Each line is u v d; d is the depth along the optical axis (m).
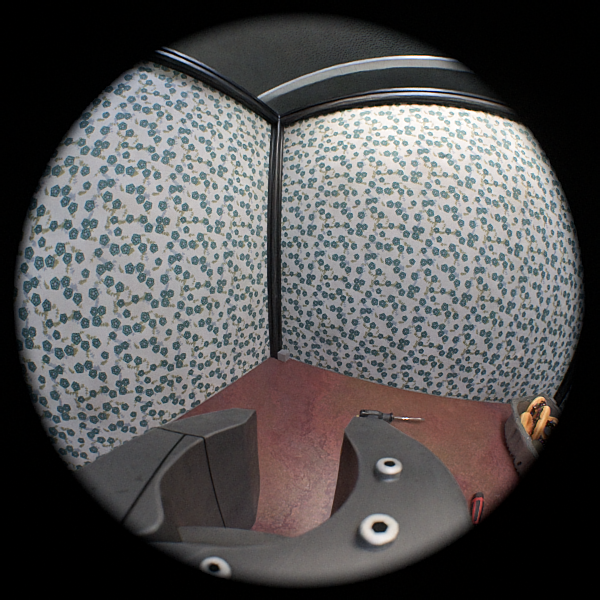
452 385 0.444
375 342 0.569
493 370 0.356
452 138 0.285
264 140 0.527
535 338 0.254
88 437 0.155
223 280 0.516
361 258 0.538
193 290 0.432
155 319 0.346
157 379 0.350
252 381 0.611
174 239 0.361
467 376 0.412
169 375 0.381
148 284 0.322
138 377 0.304
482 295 0.361
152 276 0.328
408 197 0.420
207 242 0.445
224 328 0.542
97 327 0.222
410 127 0.341
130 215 0.253
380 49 0.348
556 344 0.191
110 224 0.220
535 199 0.182
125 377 0.275
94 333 0.215
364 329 0.580
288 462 0.318
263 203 0.604
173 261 0.370
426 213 0.406
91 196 0.165
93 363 0.209
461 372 0.423
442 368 0.459
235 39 0.304
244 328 0.622
